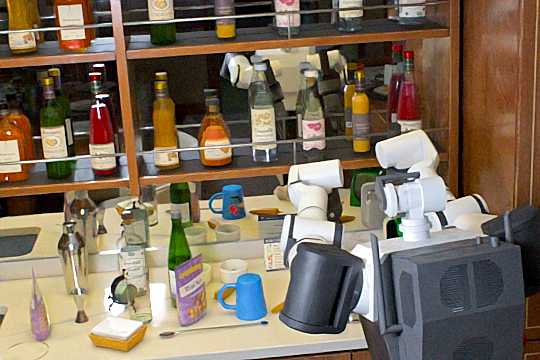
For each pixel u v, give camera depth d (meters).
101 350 2.359
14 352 2.373
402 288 1.570
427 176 2.101
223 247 2.878
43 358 2.334
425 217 1.700
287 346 2.336
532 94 2.225
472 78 2.583
